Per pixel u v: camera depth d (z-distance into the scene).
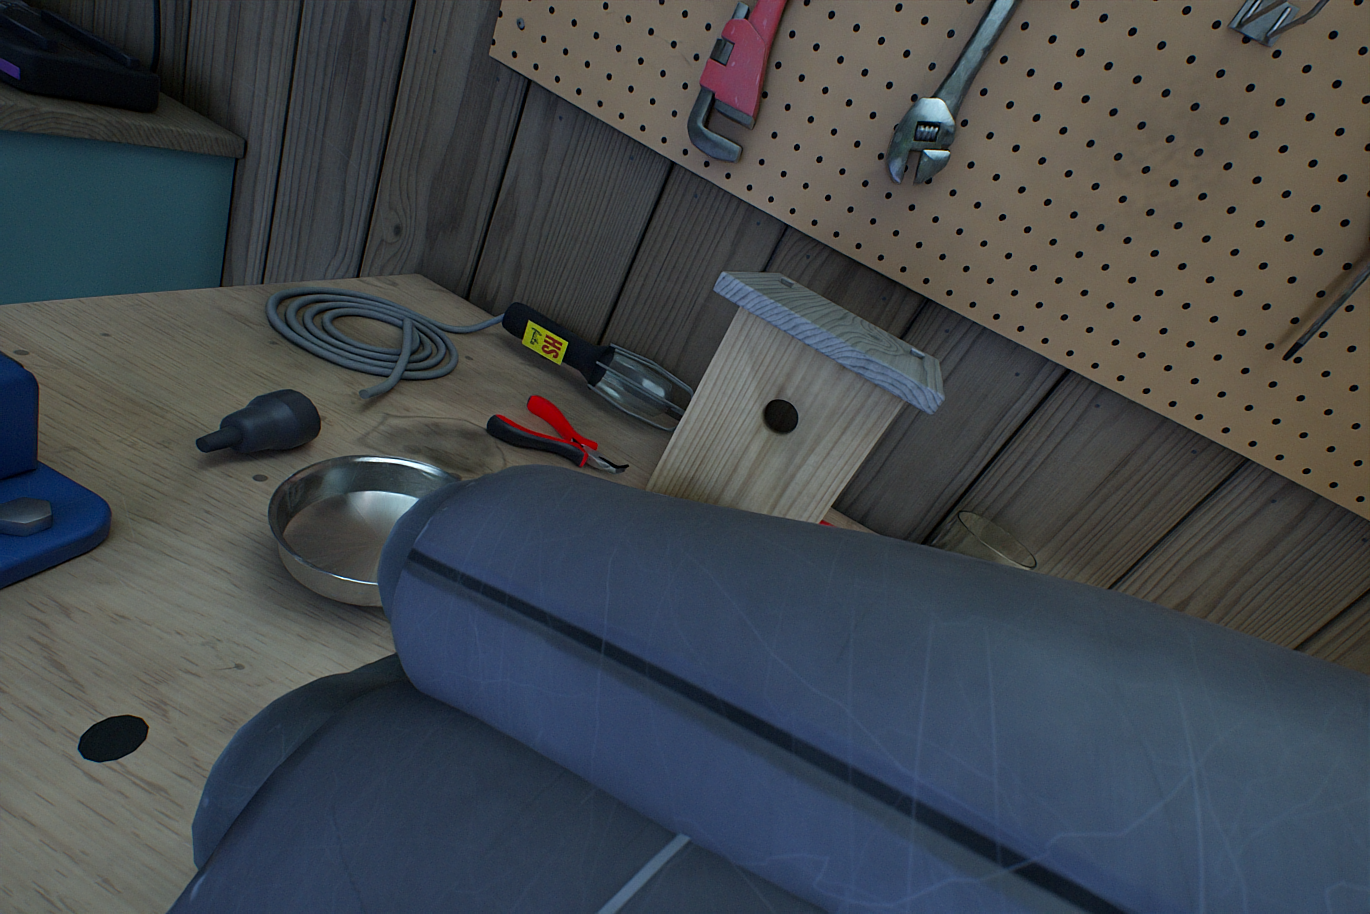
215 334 0.462
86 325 0.410
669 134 0.606
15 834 0.199
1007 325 0.586
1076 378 0.609
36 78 0.571
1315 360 0.540
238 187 0.777
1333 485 0.567
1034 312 0.577
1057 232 0.553
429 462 0.442
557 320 0.729
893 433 0.671
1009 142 0.540
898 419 0.664
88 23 0.755
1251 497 0.608
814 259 0.632
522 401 0.586
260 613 0.294
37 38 0.568
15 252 0.613
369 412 0.462
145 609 0.274
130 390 0.378
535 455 0.513
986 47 0.507
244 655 0.275
